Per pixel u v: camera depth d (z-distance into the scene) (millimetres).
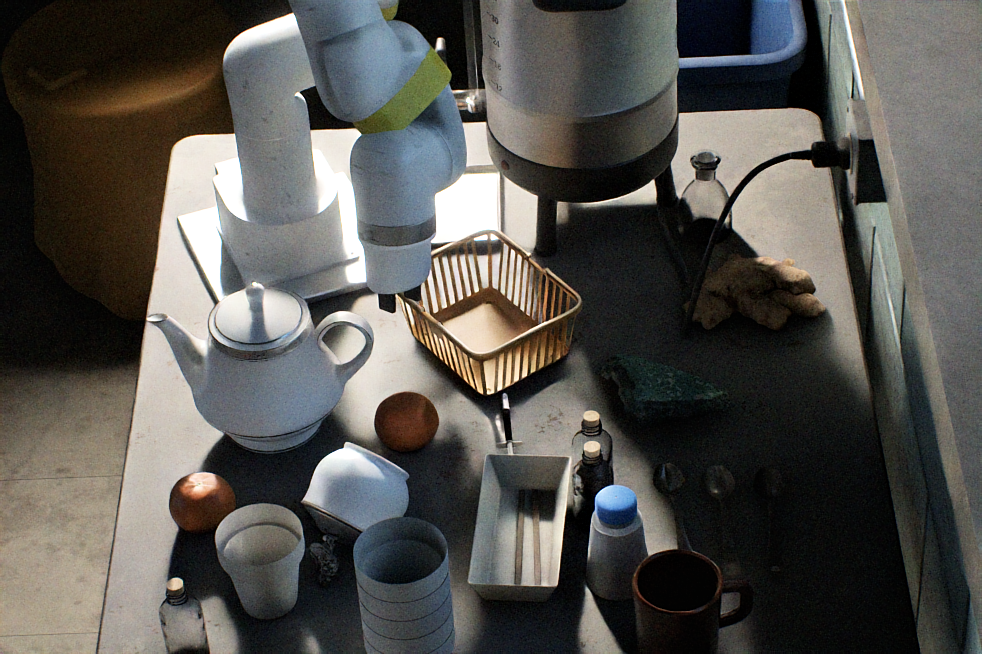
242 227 2647
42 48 3674
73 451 3580
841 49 2806
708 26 3456
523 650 2264
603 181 2613
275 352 2392
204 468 2471
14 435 3613
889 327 2509
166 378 2578
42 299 3848
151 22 3698
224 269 2693
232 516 2298
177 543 2393
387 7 2501
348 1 2280
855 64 2520
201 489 2375
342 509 2306
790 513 2379
